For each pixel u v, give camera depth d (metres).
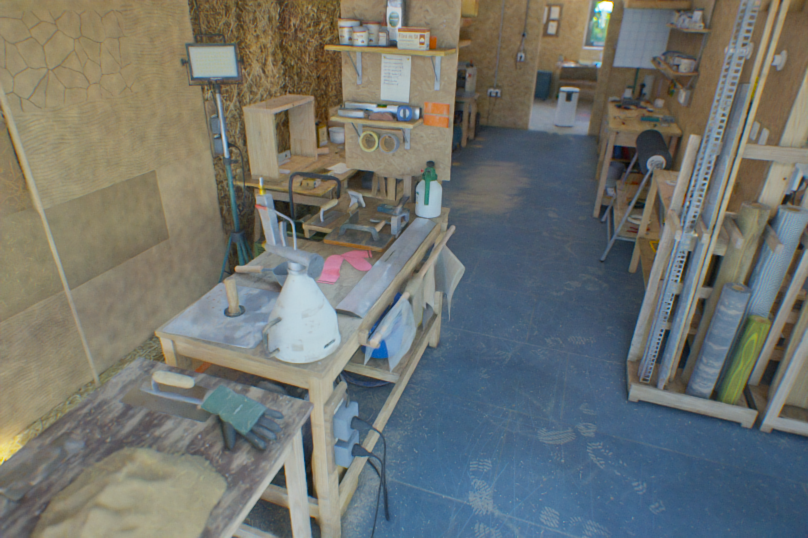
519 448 2.324
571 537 1.940
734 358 2.446
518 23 7.667
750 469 2.246
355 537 1.922
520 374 2.791
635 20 6.183
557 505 2.063
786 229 2.203
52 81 2.117
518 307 3.409
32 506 1.117
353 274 1.990
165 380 1.384
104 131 2.383
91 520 0.980
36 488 1.158
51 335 2.304
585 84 10.877
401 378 2.387
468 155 6.807
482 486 2.137
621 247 4.297
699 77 4.093
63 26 2.118
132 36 2.444
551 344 3.044
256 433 1.318
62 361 2.383
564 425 2.458
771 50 2.073
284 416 1.374
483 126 8.446
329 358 1.520
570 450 2.320
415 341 2.620
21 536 1.055
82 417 1.356
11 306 2.116
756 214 2.207
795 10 2.473
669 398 2.543
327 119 4.485
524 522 1.992
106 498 1.004
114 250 2.558
